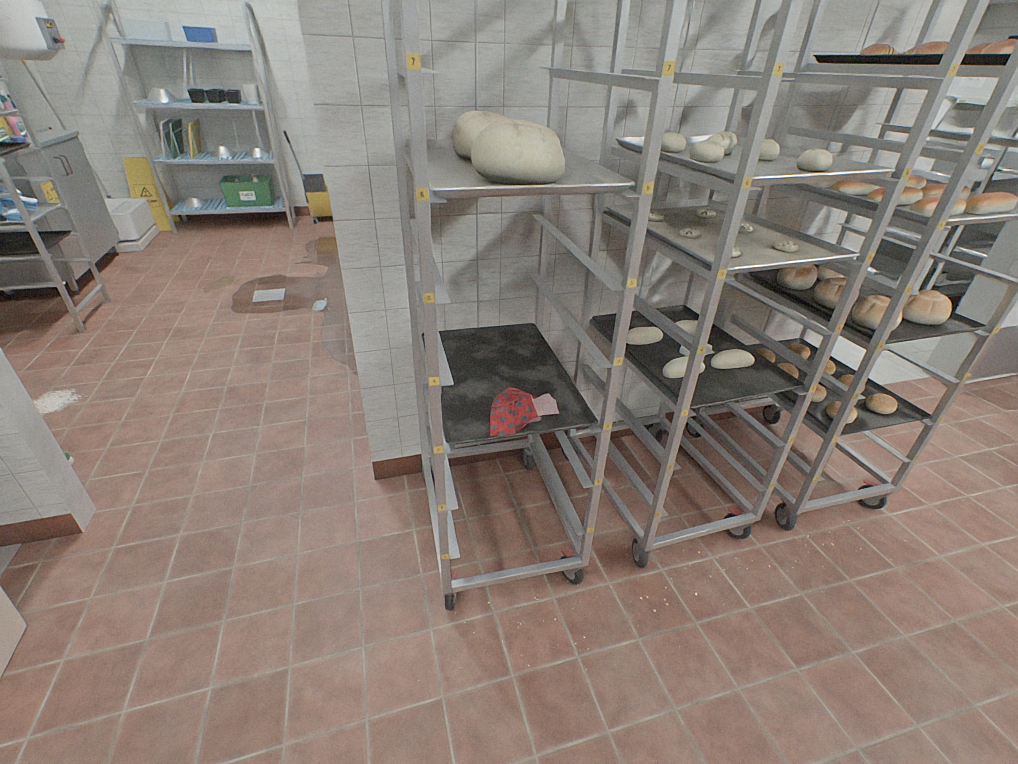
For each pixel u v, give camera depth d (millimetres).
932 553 1861
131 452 2196
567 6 1402
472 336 1736
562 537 1866
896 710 1411
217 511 1930
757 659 1511
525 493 2048
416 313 1659
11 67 3915
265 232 4830
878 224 1236
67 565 1723
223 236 4688
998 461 2304
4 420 1560
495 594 1662
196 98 4302
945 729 1377
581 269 1842
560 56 1367
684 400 1343
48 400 2493
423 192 896
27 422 1630
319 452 2224
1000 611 1676
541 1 1379
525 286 1814
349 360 2890
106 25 4211
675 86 1596
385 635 1538
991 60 1171
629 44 1496
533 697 1403
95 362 2797
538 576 1724
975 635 1603
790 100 1632
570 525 1720
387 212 1548
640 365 1604
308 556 1769
